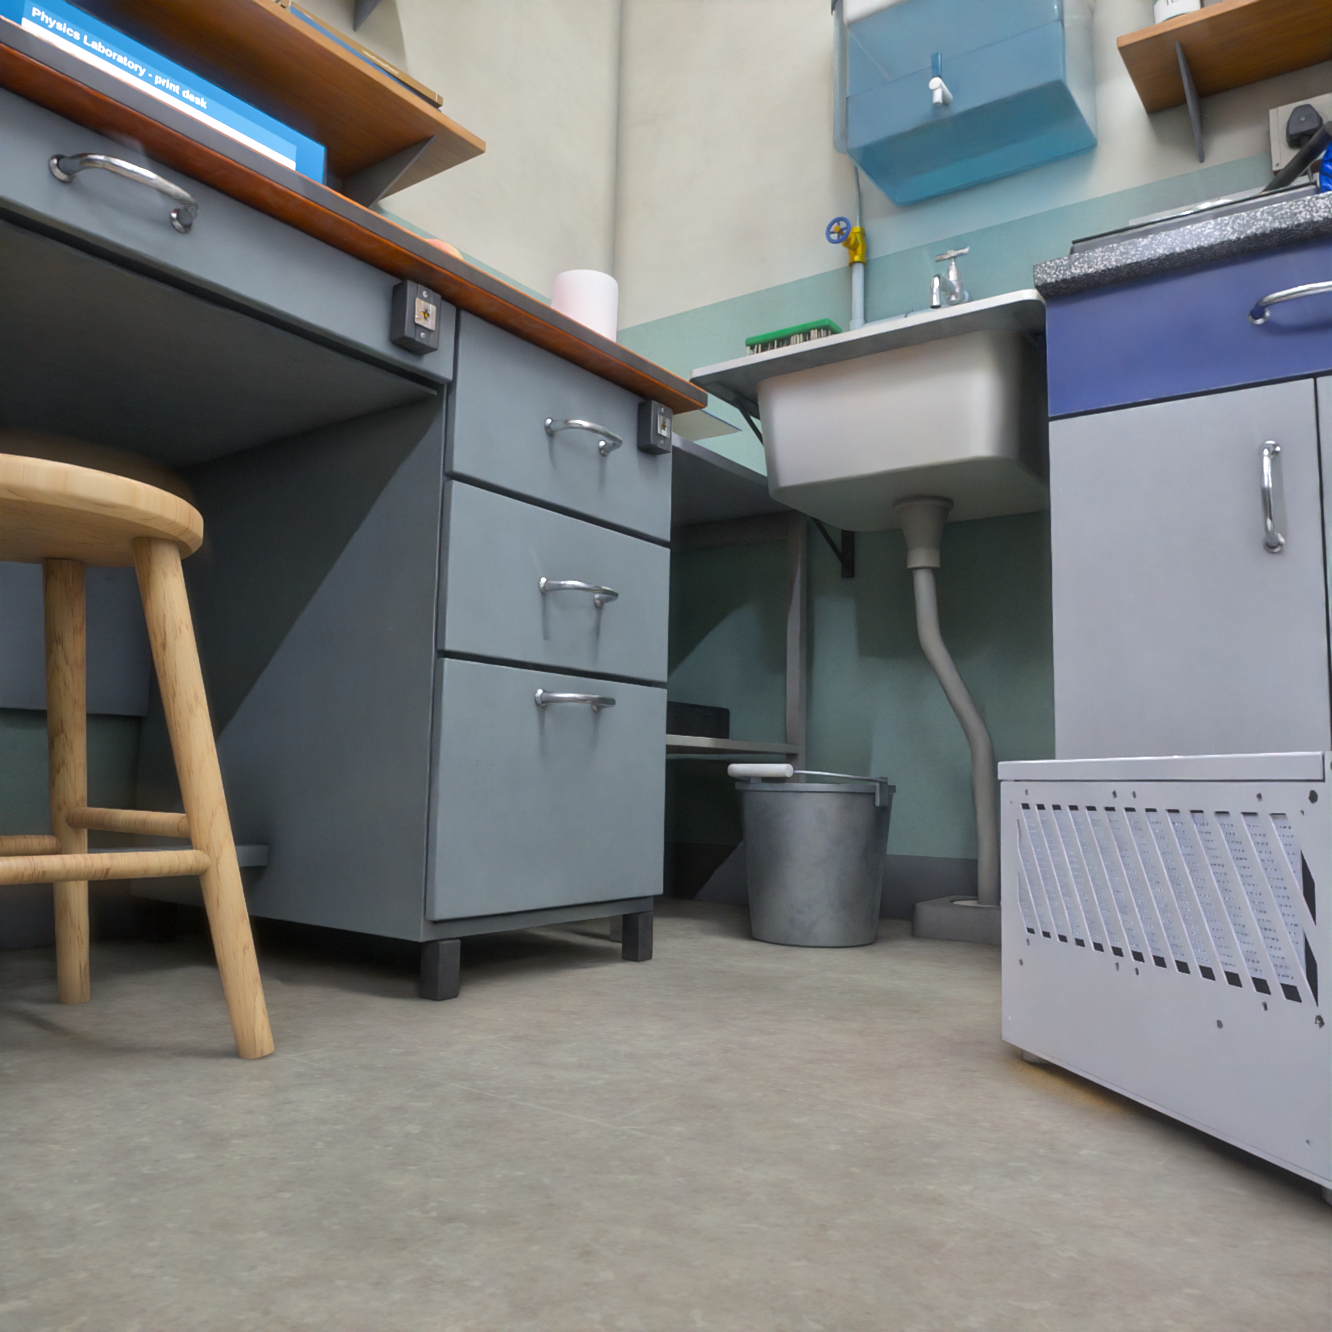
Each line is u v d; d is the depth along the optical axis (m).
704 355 2.255
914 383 1.514
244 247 0.951
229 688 1.347
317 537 1.271
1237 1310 0.465
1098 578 1.233
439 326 1.107
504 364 1.217
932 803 1.873
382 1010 1.054
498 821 1.177
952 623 1.884
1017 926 0.904
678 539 2.176
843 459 1.577
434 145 1.718
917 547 1.673
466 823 1.139
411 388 1.152
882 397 1.542
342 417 1.249
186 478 1.456
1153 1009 0.726
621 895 1.345
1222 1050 0.659
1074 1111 0.763
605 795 1.329
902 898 1.888
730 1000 1.143
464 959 1.366
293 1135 0.678
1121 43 1.603
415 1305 0.461
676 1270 0.502
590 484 1.332
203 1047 0.890
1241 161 1.675
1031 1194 0.603
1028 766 0.899
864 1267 0.508
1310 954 0.601
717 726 1.896
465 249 2.055
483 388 1.188
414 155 1.713
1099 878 0.799
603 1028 1.001
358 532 1.227
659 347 2.327
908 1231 0.551
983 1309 0.467
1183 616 1.176
